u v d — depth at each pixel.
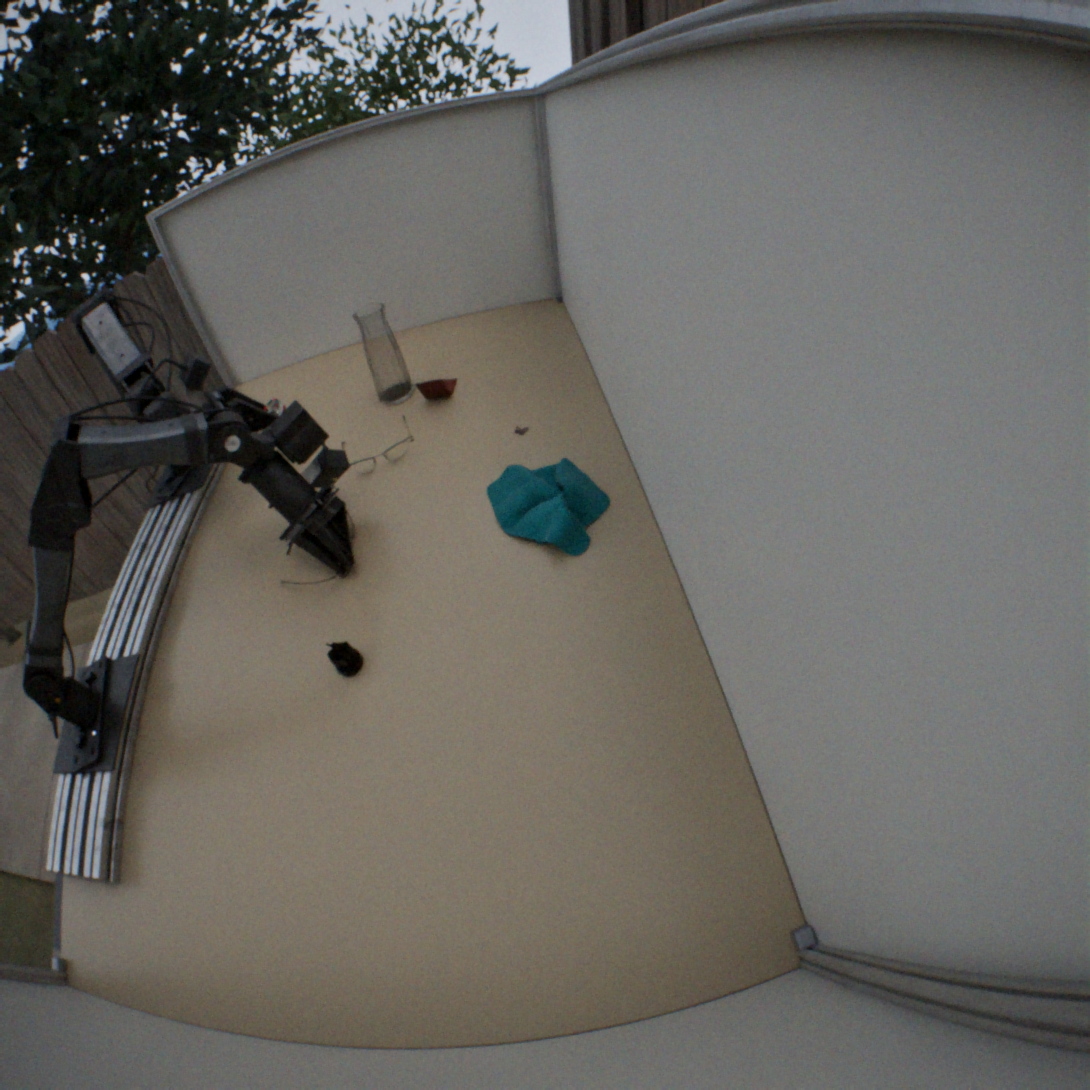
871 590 0.222
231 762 0.460
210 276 0.823
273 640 0.571
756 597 0.377
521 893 0.396
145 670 0.518
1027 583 0.126
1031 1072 0.070
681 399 0.451
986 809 0.151
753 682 0.421
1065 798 0.111
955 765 0.171
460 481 0.749
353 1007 0.308
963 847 0.165
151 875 0.351
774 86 0.163
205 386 1.136
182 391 1.108
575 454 0.777
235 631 0.580
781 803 0.397
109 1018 0.177
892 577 0.203
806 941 0.342
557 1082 0.207
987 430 0.131
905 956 0.207
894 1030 0.156
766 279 0.243
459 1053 0.279
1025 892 0.124
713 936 0.367
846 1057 0.150
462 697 0.526
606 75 0.375
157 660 0.544
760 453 0.315
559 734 0.499
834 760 0.288
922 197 0.121
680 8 0.416
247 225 0.775
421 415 0.875
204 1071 0.152
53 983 0.191
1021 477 0.121
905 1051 0.131
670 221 0.351
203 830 0.401
